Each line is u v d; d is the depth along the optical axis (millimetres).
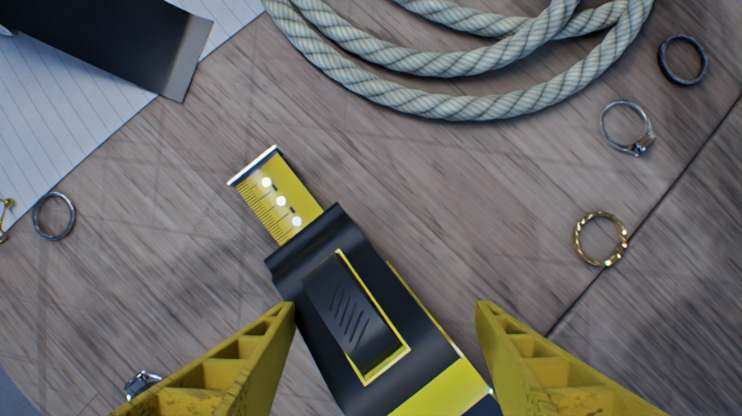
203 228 207
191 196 208
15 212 208
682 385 200
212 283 205
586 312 203
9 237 208
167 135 210
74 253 207
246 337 126
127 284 206
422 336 133
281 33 213
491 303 154
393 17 213
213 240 207
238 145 210
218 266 206
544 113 210
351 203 207
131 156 210
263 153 209
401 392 130
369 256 159
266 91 211
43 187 209
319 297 145
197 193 208
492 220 206
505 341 122
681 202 206
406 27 213
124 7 202
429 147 209
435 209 207
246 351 125
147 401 92
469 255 205
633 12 196
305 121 210
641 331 202
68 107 211
